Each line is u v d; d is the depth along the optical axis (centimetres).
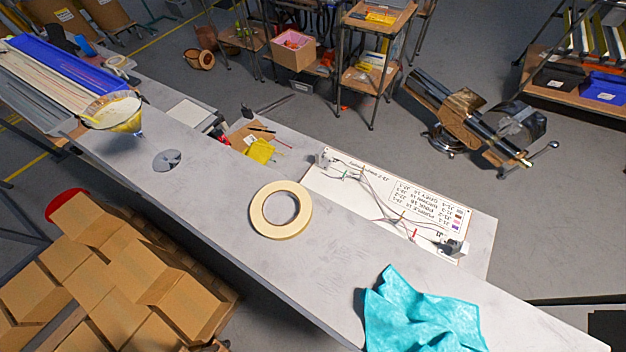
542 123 144.1
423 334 32.5
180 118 113.0
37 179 209.2
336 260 42.0
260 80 270.3
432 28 311.1
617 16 183.1
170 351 111.3
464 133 180.4
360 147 208.1
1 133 245.8
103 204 152.8
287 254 43.1
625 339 72.3
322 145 103.0
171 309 121.1
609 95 184.6
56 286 131.0
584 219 162.1
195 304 121.7
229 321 140.9
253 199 47.7
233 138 107.7
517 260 150.2
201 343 122.8
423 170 191.2
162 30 352.4
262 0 271.0
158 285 117.6
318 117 231.8
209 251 164.9
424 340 32.6
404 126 218.7
